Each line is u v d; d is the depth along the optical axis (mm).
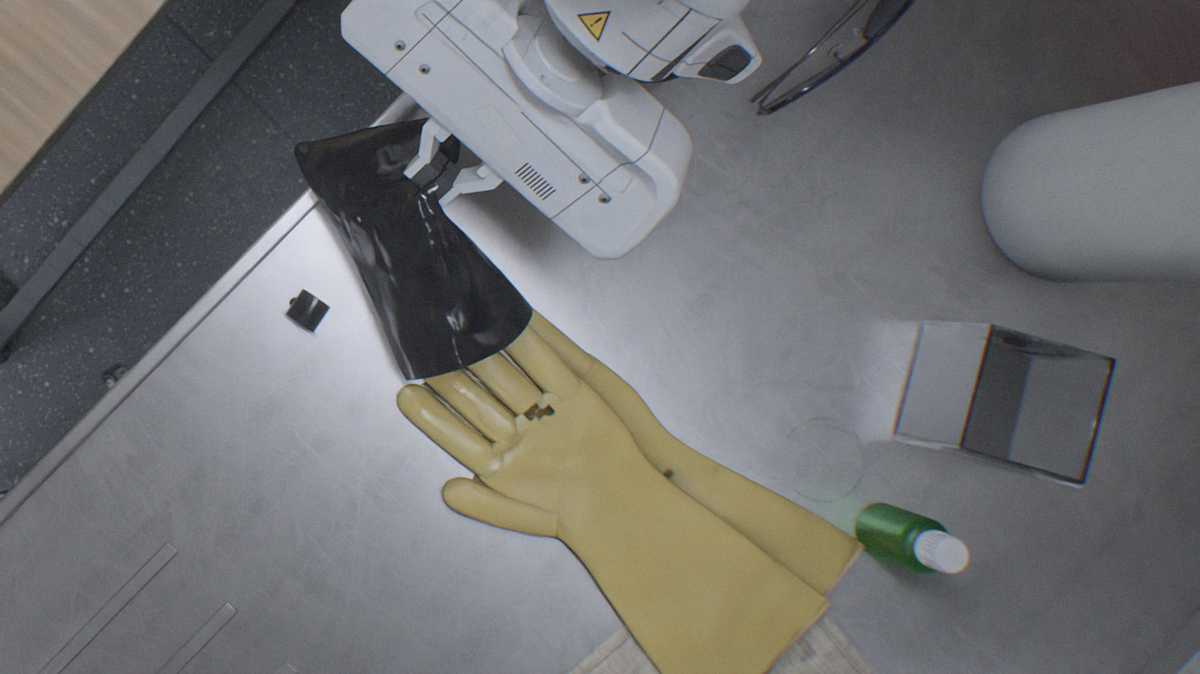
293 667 830
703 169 845
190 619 834
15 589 835
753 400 839
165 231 1744
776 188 844
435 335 766
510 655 833
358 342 841
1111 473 837
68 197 1746
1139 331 841
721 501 831
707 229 843
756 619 816
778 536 829
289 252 843
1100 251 749
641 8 595
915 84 847
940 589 835
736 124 846
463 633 834
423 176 734
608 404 835
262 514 836
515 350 827
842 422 839
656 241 843
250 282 842
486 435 826
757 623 816
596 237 697
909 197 844
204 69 1752
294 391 839
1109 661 833
